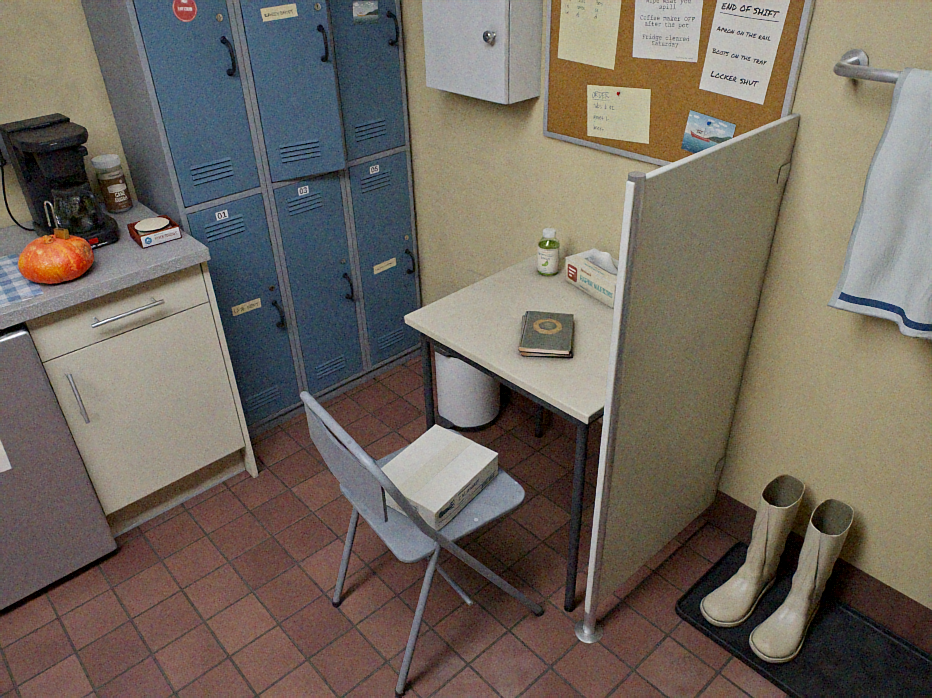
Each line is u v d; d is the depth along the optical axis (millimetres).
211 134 2195
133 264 1992
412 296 3039
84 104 2277
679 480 1998
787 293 1817
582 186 2188
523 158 2329
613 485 1722
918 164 1392
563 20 1991
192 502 2488
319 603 2115
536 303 2076
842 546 1983
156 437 2248
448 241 2805
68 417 2033
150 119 2100
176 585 2189
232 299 2466
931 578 1821
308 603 2116
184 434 2313
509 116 2304
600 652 1949
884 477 1811
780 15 1563
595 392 1703
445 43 2180
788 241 1763
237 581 2194
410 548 1689
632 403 1620
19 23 2083
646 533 1986
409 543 1702
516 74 2076
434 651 1969
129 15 1922
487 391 2683
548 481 2515
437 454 1860
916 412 1688
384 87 2544
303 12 2194
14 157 2025
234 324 2510
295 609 2100
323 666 1942
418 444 1896
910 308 1491
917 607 1880
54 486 2042
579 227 2261
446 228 2782
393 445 2707
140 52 1975
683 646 1956
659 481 1904
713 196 1500
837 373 1799
